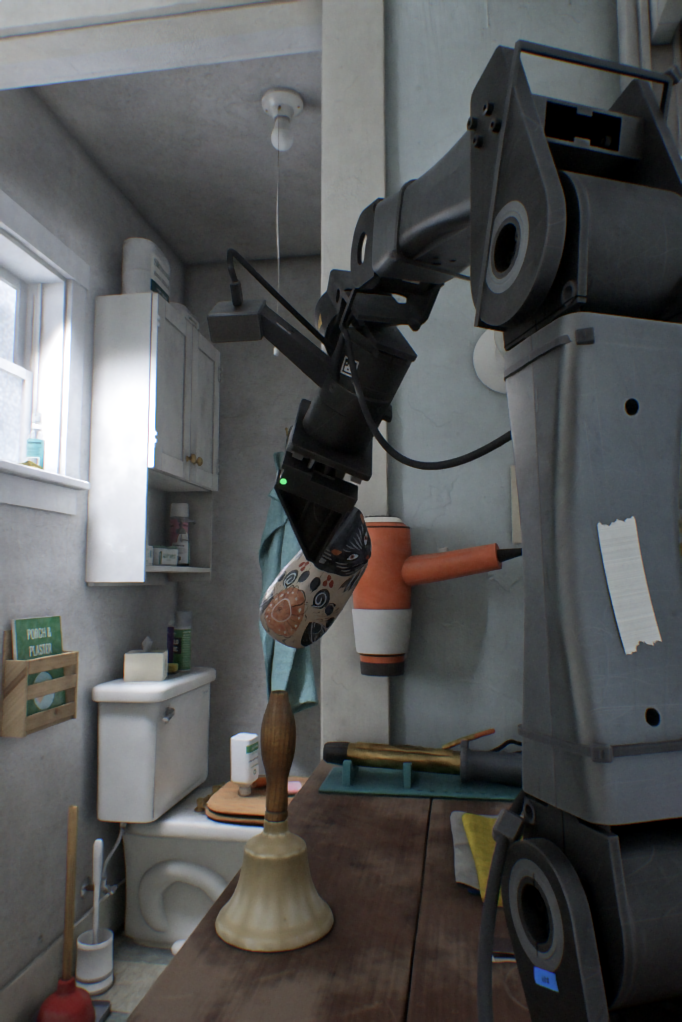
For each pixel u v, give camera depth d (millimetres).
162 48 1273
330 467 585
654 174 313
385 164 1107
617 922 239
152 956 2044
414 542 1050
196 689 2353
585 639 266
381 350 539
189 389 2364
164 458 2151
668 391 284
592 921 242
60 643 1885
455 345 1070
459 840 608
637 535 281
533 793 286
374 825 688
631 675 267
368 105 1110
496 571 1026
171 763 2131
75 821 1760
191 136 2049
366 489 1049
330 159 1111
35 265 1884
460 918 499
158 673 2147
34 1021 1728
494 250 306
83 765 2044
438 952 453
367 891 542
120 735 2043
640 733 260
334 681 1028
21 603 1767
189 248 2741
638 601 276
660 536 284
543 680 281
